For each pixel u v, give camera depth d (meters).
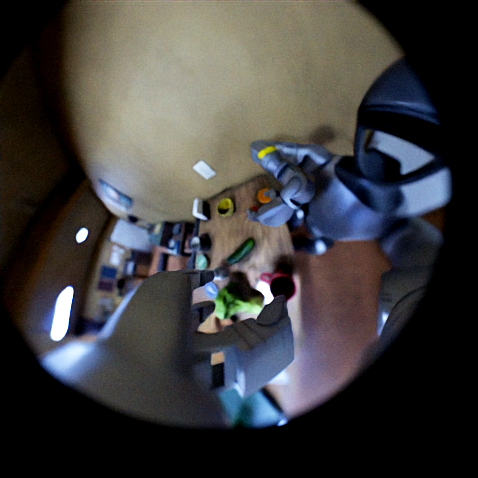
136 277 1.826
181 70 0.119
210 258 0.402
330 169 0.089
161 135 0.312
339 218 0.069
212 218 0.565
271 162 0.184
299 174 0.117
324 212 0.117
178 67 0.110
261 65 0.085
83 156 0.305
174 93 0.182
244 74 0.123
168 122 0.269
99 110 0.137
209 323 0.148
